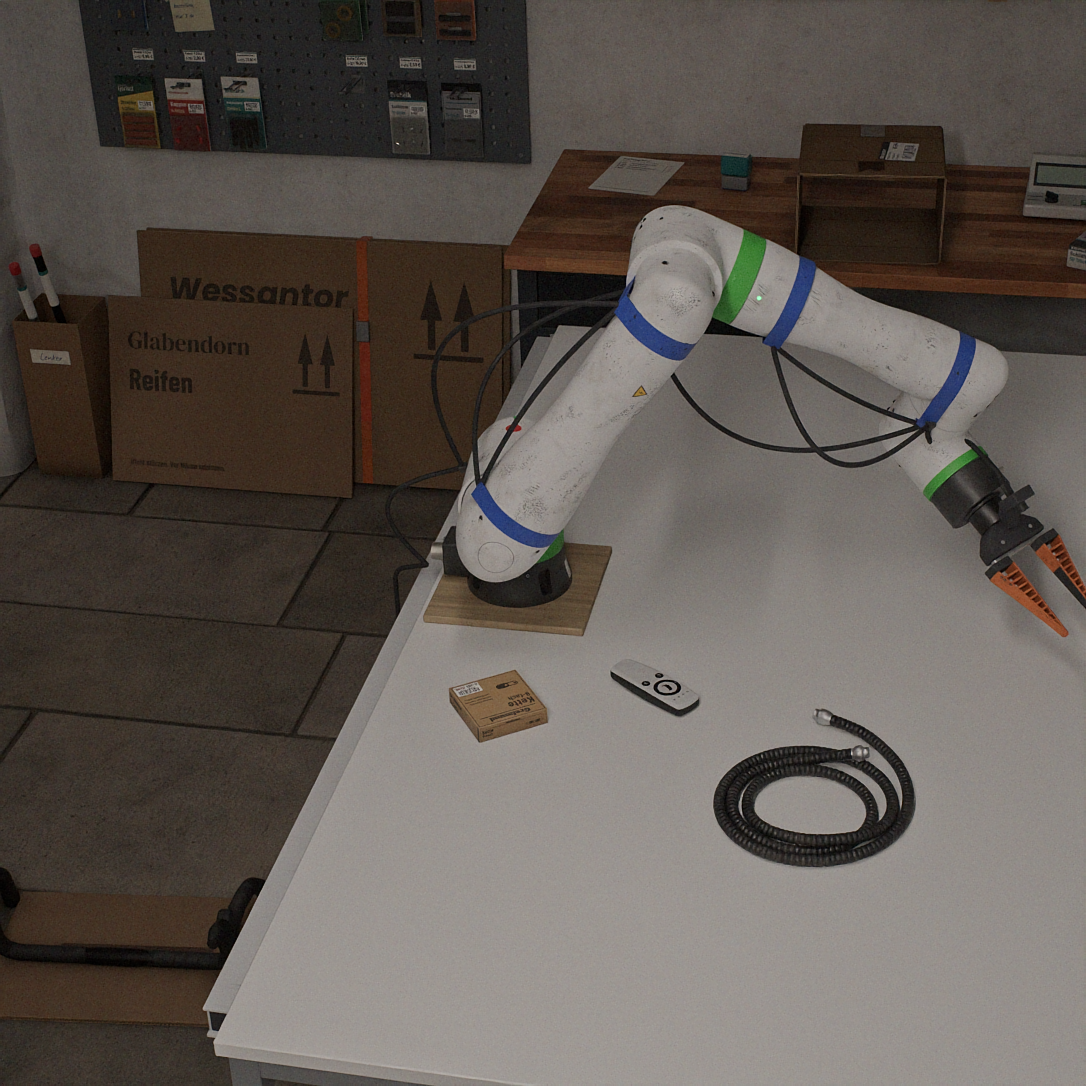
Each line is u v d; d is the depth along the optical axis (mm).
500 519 2591
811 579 2918
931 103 4223
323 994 2198
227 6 4402
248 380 4752
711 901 2310
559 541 2853
